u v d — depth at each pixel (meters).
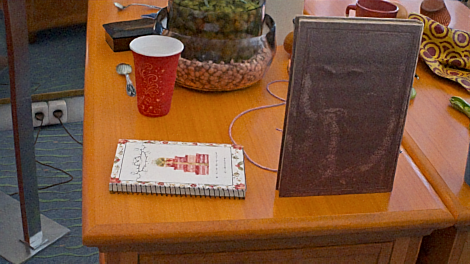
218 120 1.090
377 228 0.893
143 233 0.836
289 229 0.869
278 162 0.994
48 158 2.467
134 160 0.950
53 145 2.548
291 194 0.917
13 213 2.142
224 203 0.896
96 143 1.001
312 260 0.941
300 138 0.877
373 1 1.445
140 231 0.836
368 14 1.380
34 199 1.961
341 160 0.905
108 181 0.918
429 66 1.302
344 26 0.812
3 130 2.611
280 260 0.931
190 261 0.900
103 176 0.928
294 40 0.829
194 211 0.875
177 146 0.993
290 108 0.854
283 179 0.903
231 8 1.129
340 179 0.920
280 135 1.063
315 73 0.836
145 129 1.048
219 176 0.931
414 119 1.147
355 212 0.899
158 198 0.894
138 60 1.035
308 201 0.914
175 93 1.161
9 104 2.571
